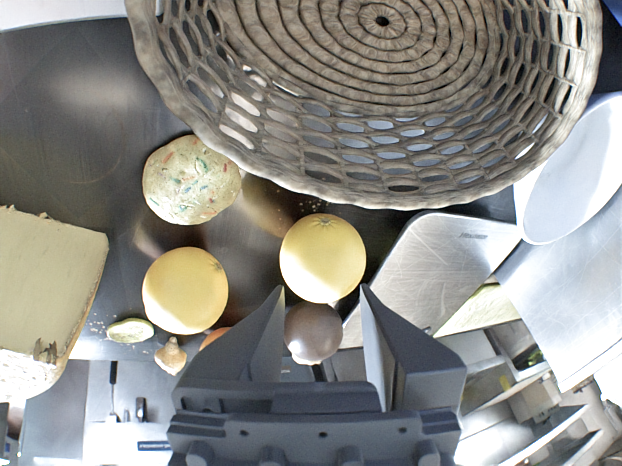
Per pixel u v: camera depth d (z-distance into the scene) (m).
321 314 0.288
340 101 0.179
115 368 1.221
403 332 0.113
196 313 0.198
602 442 2.043
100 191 0.179
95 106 0.142
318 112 0.185
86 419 1.266
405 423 0.071
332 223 0.213
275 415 0.074
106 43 0.122
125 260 0.226
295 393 0.085
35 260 0.154
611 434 2.132
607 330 0.239
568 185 0.258
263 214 0.232
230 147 0.116
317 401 0.081
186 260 0.202
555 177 0.263
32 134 0.138
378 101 0.185
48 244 0.167
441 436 0.073
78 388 1.471
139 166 0.177
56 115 0.137
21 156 0.143
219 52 0.145
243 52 0.143
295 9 0.135
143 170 0.180
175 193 0.187
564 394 2.375
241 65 0.142
